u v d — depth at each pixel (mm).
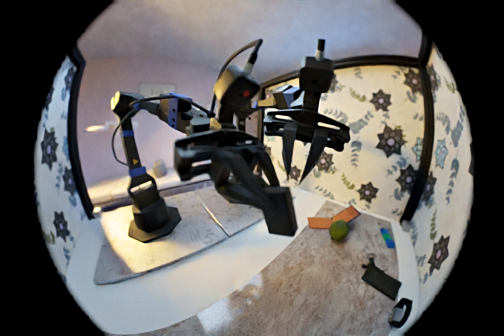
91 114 614
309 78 125
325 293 155
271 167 154
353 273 180
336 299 135
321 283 180
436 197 116
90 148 705
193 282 184
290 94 229
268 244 311
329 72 103
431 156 162
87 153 681
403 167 283
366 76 313
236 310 138
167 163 1517
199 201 537
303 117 177
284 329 101
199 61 1340
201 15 541
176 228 326
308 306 137
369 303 96
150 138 1278
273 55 1285
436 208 106
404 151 272
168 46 854
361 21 347
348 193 492
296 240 319
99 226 228
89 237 161
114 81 704
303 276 205
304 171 146
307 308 133
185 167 117
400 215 295
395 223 297
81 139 578
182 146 107
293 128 171
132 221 296
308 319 112
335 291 153
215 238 309
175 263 219
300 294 165
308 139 192
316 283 182
